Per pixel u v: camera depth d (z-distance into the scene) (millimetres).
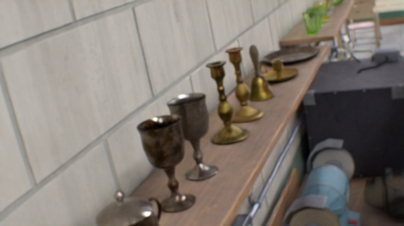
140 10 1077
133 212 720
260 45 1868
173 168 880
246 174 967
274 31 2065
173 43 1213
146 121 891
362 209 1902
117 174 959
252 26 1804
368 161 2189
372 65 2402
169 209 882
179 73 1232
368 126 2137
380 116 2104
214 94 1427
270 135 1132
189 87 1279
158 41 1144
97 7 932
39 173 760
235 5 1642
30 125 750
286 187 2007
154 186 995
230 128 1150
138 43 1061
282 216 1904
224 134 1145
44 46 790
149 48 1103
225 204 870
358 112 2132
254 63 1379
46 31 796
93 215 879
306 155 2455
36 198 751
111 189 936
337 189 1639
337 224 1501
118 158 966
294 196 2091
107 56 952
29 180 739
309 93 2177
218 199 892
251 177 955
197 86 1323
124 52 1008
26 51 751
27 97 748
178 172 1038
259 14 1884
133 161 1014
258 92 1384
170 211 878
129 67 1022
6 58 711
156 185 998
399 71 2227
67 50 843
